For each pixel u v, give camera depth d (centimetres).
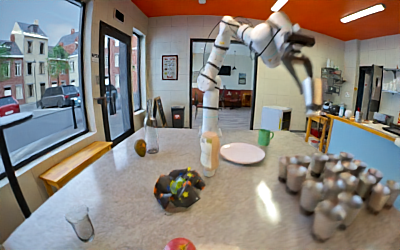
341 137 193.8
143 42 355.4
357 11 197.0
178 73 393.2
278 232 37.0
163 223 39.6
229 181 61.5
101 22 181.9
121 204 44.1
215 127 117.8
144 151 77.1
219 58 97.0
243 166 73.6
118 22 228.5
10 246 13.8
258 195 53.0
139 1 264.3
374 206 34.1
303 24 339.4
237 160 77.4
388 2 122.3
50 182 101.3
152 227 37.7
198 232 37.7
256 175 66.0
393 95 232.1
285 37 45.2
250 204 48.6
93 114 194.9
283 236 35.6
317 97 37.7
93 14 161.2
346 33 312.0
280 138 115.6
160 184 49.0
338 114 206.8
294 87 408.1
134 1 260.6
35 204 87.4
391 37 208.9
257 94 411.7
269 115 282.3
